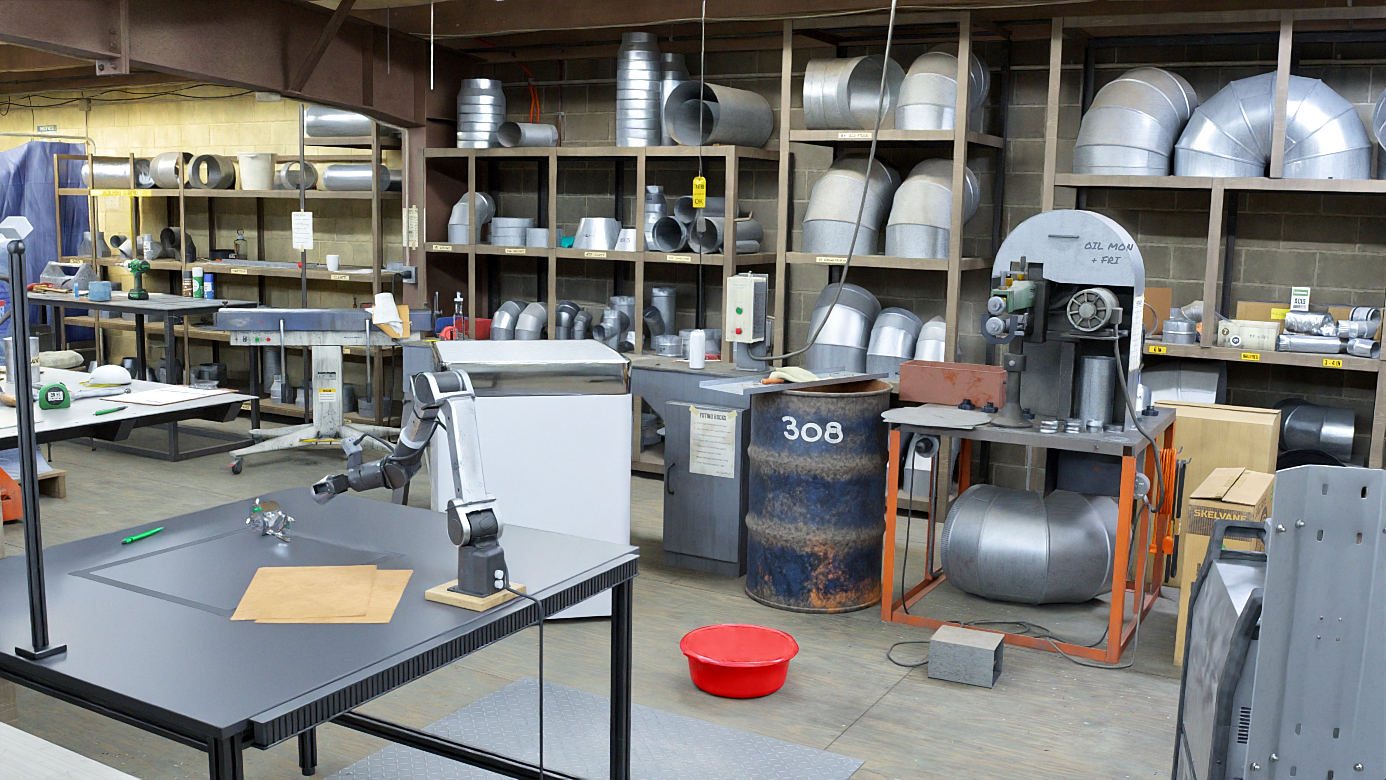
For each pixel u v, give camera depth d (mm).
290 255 9506
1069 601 4973
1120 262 4409
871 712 3905
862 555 4878
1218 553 2871
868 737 3717
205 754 3474
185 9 6274
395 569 2578
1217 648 2553
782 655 4193
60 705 3768
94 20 5831
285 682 1955
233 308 7290
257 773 3371
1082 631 4702
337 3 7348
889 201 6677
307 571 2537
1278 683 2222
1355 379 6000
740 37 7230
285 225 9495
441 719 3762
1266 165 6086
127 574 2486
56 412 3233
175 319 9371
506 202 8424
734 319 5282
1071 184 5800
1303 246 6046
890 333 6458
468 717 3783
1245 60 6074
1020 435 4440
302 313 7308
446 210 8193
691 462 5338
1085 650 4417
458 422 2374
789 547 4845
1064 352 4574
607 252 7123
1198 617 2839
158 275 10317
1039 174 6647
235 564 2579
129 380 3744
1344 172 5340
